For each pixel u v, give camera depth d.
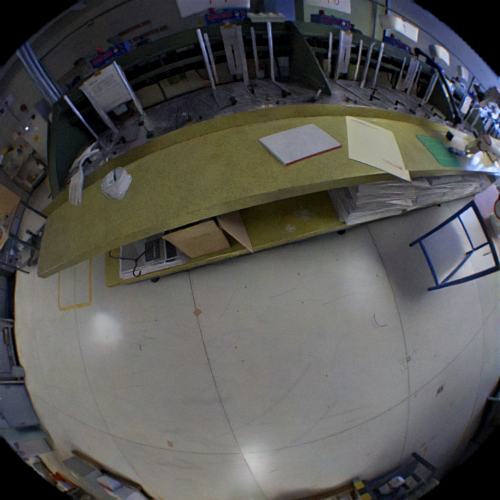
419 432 0.476
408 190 0.635
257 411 0.874
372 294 1.041
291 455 0.690
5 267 1.341
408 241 1.115
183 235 0.671
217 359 1.026
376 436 0.621
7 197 0.759
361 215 0.840
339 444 0.669
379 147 0.485
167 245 0.871
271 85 0.597
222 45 0.573
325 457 0.631
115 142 0.579
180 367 1.023
